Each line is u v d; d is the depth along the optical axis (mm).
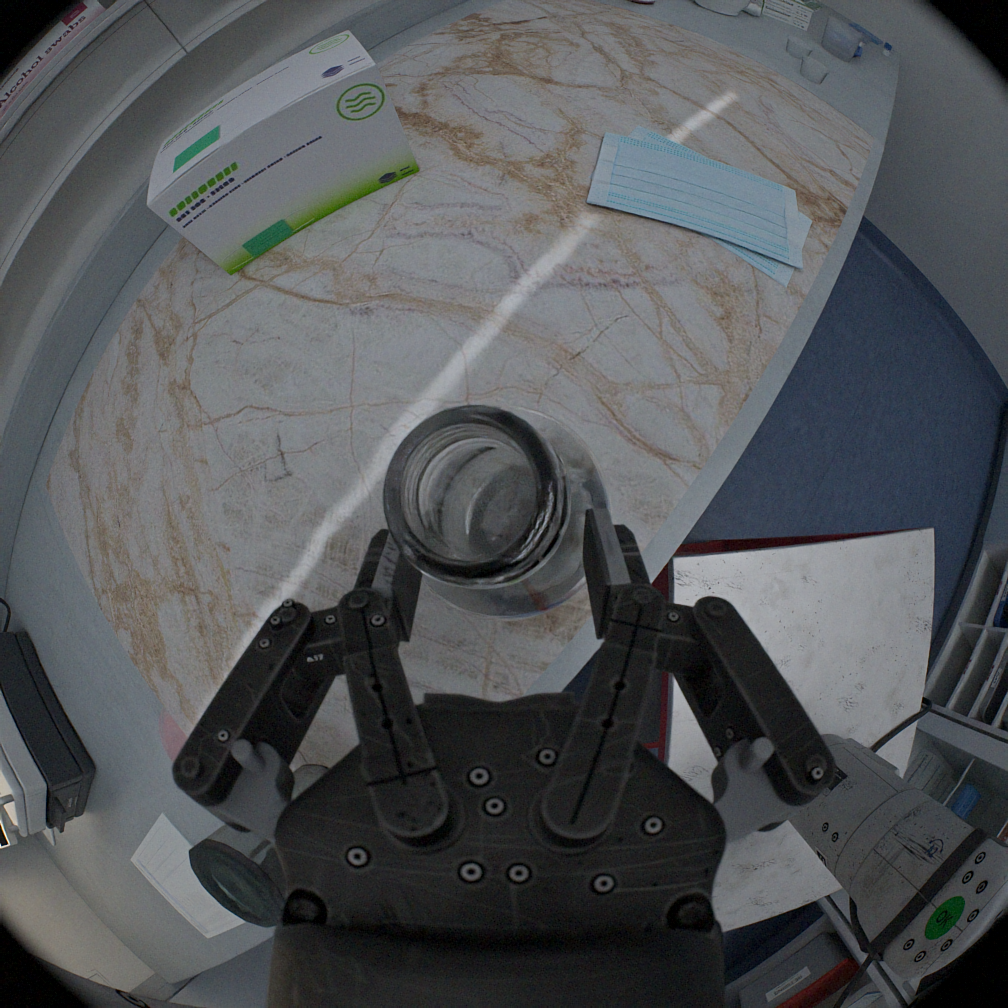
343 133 245
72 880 312
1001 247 525
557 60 322
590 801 60
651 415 277
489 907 51
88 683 317
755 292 276
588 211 297
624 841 60
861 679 315
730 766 75
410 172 315
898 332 1089
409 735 75
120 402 336
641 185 286
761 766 73
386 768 66
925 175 636
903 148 627
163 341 335
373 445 296
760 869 302
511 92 321
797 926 851
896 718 301
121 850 298
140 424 328
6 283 202
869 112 277
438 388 295
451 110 325
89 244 287
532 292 294
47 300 276
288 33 268
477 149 315
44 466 354
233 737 75
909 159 643
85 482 335
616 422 280
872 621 320
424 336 300
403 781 64
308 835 60
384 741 73
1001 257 555
